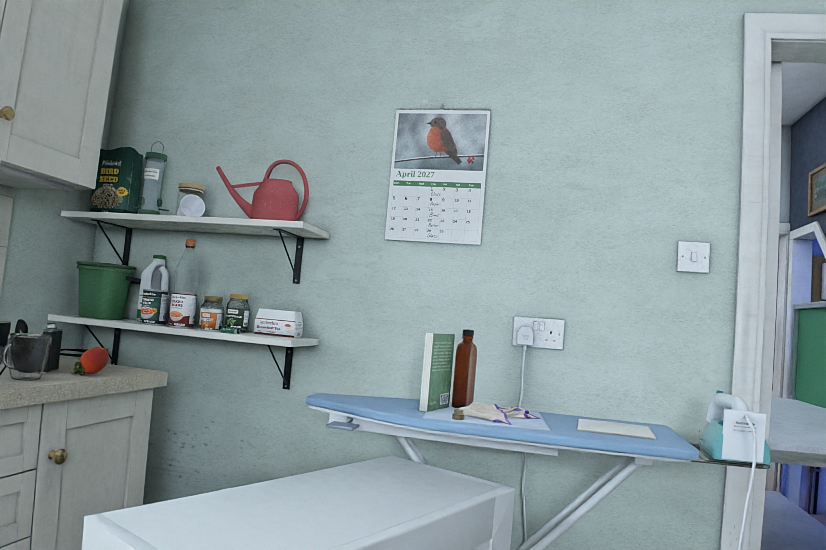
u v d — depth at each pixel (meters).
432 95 1.874
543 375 1.726
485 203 1.807
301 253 1.918
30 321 1.846
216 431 1.935
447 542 1.068
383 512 1.048
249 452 1.904
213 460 1.929
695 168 1.683
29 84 1.436
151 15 2.138
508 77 1.826
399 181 1.864
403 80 1.899
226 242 1.986
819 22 1.621
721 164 1.668
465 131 1.833
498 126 1.819
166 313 1.936
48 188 1.716
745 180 1.632
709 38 1.704
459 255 1.811
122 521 0.883
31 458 1.192
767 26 1.653
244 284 1.958
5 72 1.357
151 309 1.800
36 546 1.211
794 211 3.975
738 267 1.622
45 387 1.175
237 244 1.976
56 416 1.254
